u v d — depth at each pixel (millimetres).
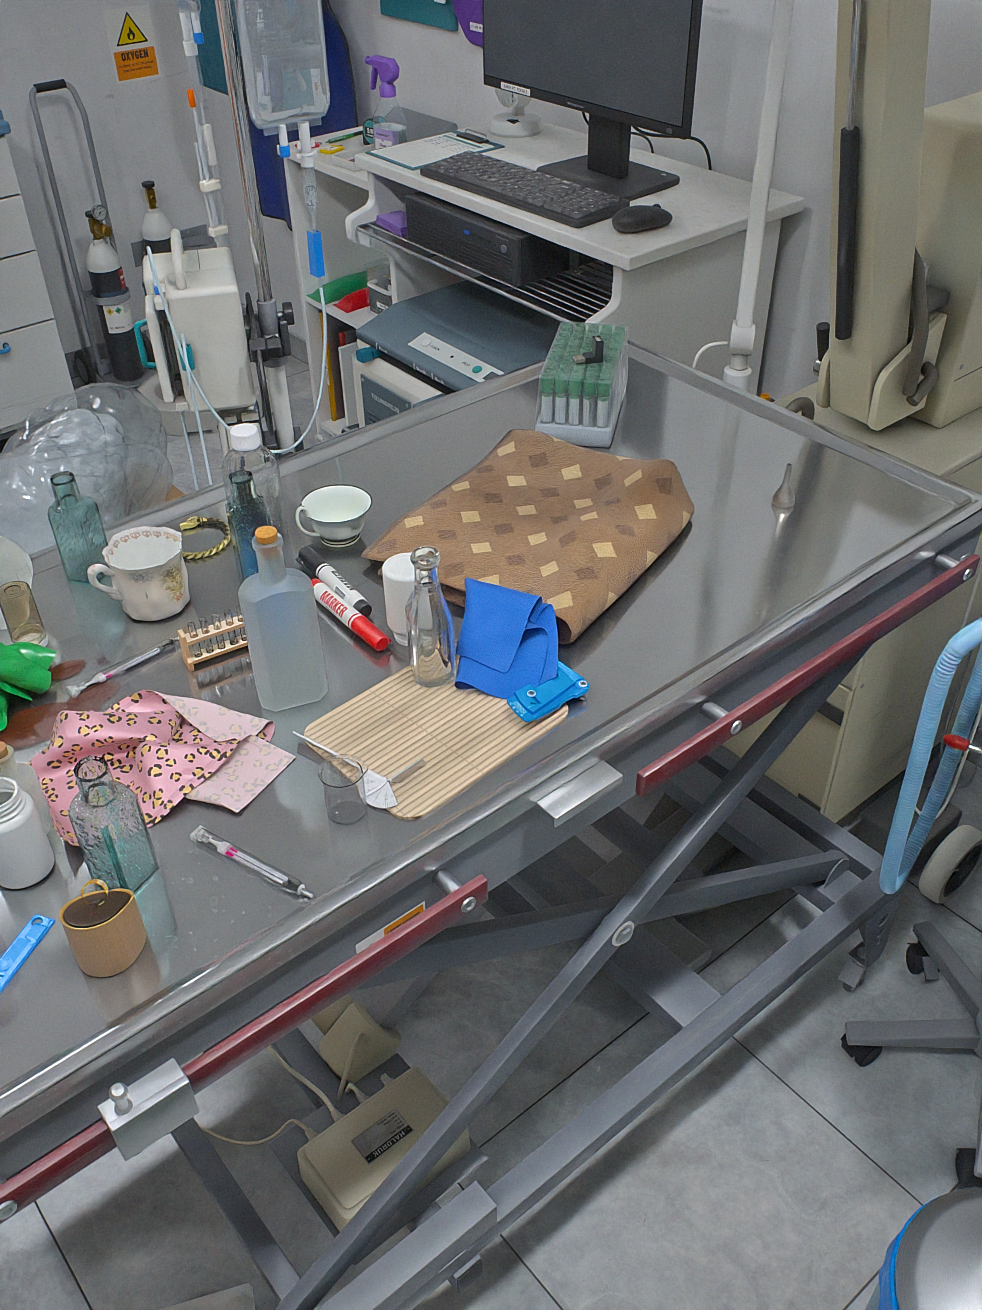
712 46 2136
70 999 823
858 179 1383
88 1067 776
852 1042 1783
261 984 863
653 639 1135
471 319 2371
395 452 1436
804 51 1996
